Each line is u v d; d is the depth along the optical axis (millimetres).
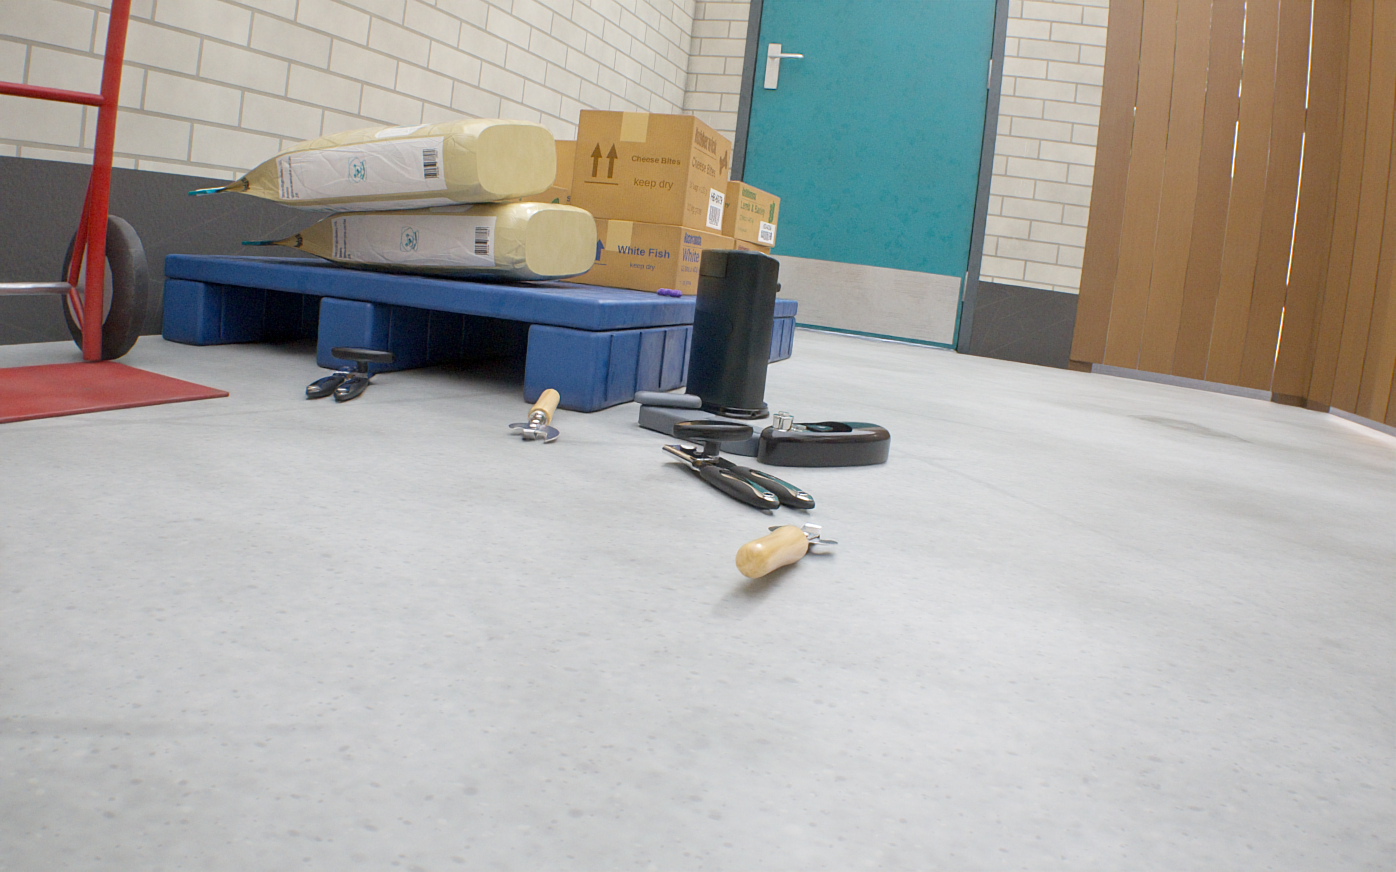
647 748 368
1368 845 310
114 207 1306
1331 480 1309
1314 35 2760
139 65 1290
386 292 1221
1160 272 3061
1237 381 3010
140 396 900
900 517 804
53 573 441
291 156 1215
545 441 957
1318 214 2842
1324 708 448
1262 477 1259
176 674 364
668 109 3430
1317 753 394
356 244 1305
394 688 389
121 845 248
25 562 447
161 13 1305
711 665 458
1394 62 2257
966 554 707
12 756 277
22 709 308
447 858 278
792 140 3457
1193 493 1069
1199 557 762
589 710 395
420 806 305
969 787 358
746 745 380
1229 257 2971
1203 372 3052
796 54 3409
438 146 1134
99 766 286
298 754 323
